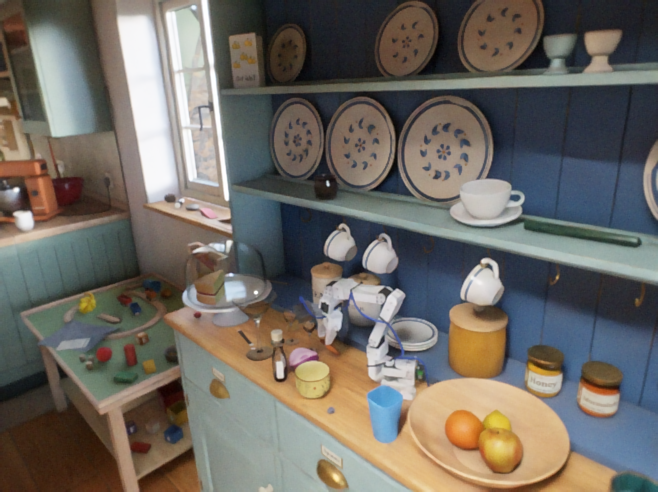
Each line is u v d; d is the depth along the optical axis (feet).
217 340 4.590
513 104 3.400
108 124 8.716
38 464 7.084
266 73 5.187
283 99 5.158
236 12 4.790
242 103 5.052
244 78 4.687
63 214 9.286
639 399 3.303
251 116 5.164
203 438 5.440
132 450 6.457
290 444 3.991
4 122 13.968
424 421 3.158
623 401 3.374
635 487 2.694
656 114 2.814
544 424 3.038
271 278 5.808
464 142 3.696
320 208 4.209
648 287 3.081
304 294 5.325
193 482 6.628
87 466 7.001
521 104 3.360
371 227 4.710
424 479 2.891
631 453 2.916
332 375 3.958
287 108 5.092
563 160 3.255
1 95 12.118
